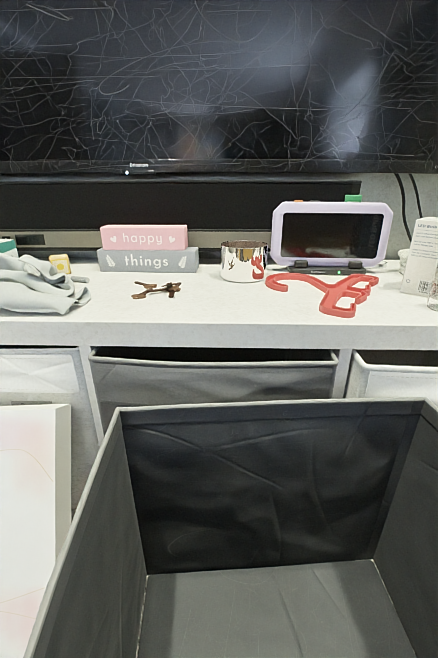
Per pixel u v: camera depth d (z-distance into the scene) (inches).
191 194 25.44
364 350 31.76
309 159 25.03
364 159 24.94
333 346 16.74
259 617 17.64
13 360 17.50
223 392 16.45
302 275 23.64
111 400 17.38
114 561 13.64
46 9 21.64
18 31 22.17
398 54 22.16
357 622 17.39
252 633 16.99
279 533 18.85
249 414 15.13
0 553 15.67
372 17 21.38
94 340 16.97
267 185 25.03
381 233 23.91
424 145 24.41
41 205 26.06
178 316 17.16
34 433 16.31
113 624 13.31
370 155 24.81
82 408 19.02
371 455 16.72
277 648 16.41
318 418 15.52
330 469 16.89
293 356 27.84
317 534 19.16
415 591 16.40
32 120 24.42
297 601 18.33
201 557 19.35
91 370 17.02
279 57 22.45
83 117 24.27
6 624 15.38
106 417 18.16
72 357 17.57
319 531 19.05
